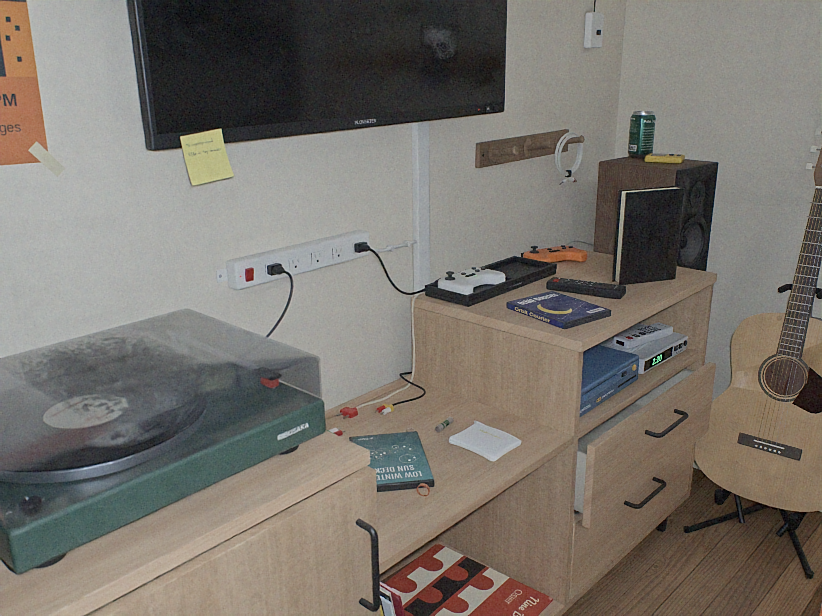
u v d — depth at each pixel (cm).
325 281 163.5
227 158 128.9
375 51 148.6
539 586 171.6
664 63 224.1
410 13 153.2
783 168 209.5
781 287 198.4
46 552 82.8
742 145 215.1
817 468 195.3
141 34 114.8
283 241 153.1
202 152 125.7
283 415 104.0
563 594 167.4
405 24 152.9
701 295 193.6
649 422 172.2
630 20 227.8
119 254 128.7
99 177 123.6
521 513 169.9
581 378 152.4
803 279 196.8
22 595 81.6
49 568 85.7
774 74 205.5
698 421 194.3
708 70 216.4
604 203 215.8
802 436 197.3
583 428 158.4
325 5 137.8
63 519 83.4
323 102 141.9
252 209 146.1
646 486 187.6
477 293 170.1
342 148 159.3
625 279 182.6
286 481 101.9
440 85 163.8
